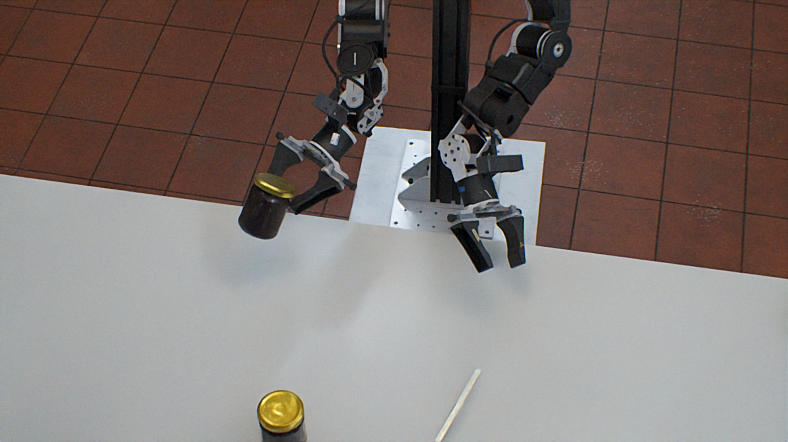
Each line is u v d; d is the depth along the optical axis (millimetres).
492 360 2094
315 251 2250
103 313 2178
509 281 2195
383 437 2009
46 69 3631
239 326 2153
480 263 2083
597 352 2097
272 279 2213
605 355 2093
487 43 3640
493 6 3740
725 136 3384
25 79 3608
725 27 3654
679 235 3176
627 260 2215
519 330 2130
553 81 3535
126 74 3607
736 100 3467
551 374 2073
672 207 3234
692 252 3141
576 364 2083
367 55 2177
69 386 2086
